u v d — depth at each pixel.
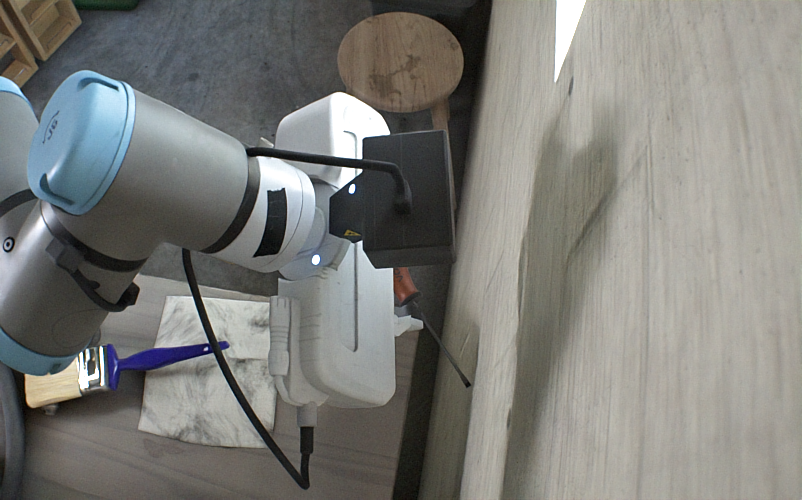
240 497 0.613
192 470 0.622
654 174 0.221
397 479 1.471
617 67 0.291
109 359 0.632
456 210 1.782
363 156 0.339
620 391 0.221
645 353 0.203
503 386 0.492
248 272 1.683
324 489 0.620
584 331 0.285
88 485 0.608
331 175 0.383
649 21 0.247
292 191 0.334
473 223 1.121
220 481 0.619
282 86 1.949
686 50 0.201
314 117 0.397
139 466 0.620
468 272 1.057
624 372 0.221
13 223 0.298
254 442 0.636
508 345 0.503
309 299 0.356
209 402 0.651
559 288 0.352
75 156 0.243
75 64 1.977
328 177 0.382
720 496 0.134
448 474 0.812
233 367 0.668
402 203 0.309
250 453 0.632
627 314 0.229
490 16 1.607
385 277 0.409
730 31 0.166
